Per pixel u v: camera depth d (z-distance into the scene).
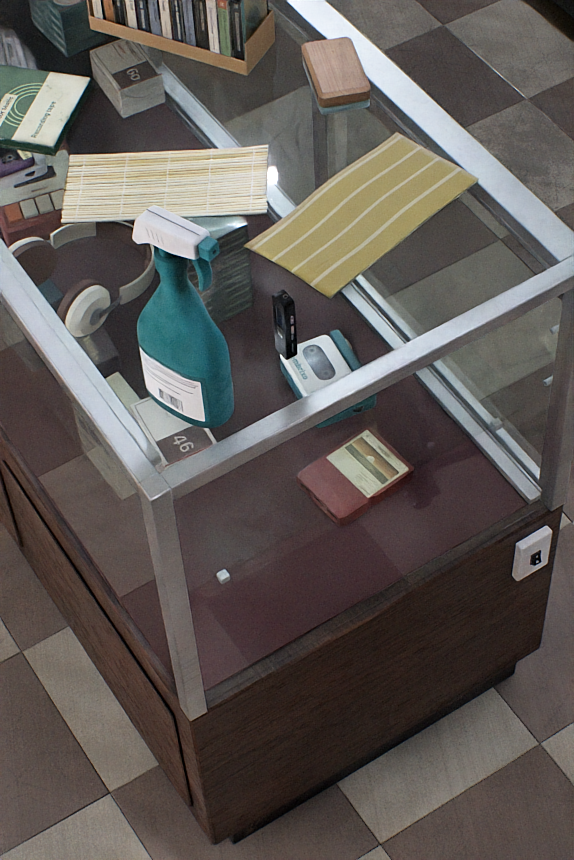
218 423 1.723
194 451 1.965
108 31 2.136
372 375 1.779
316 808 2.490
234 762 2.216
